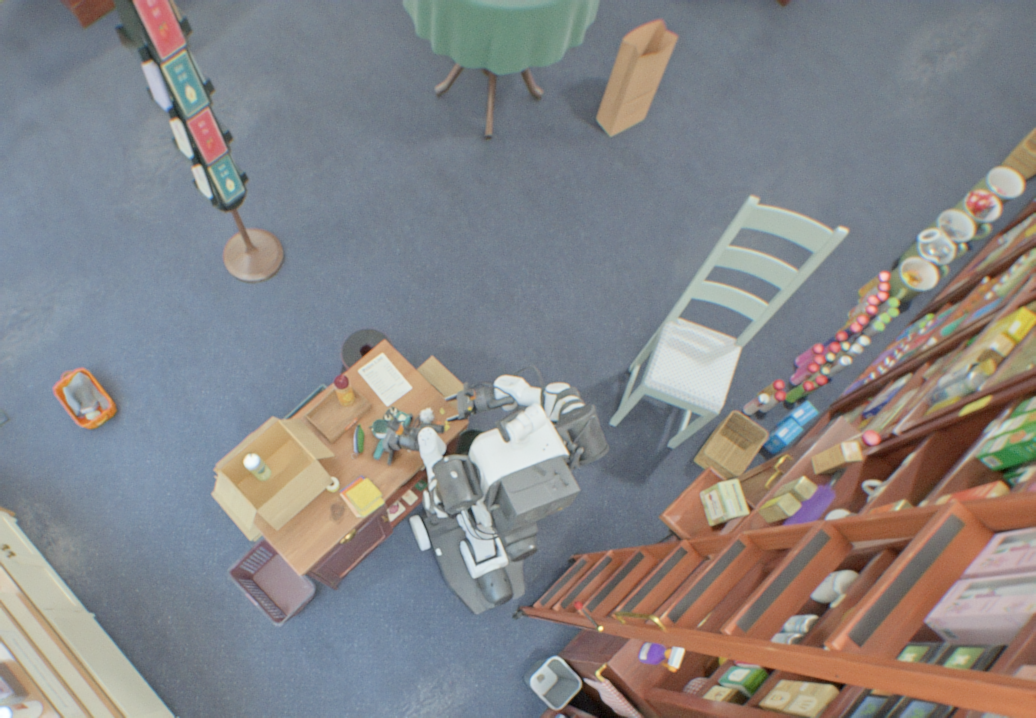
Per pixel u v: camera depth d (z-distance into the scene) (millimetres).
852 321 2795
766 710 1203
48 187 3019
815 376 2737
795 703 1118
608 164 3098
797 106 3197
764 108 3191
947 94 3229
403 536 2644
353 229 2990
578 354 2854
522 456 1272
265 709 2474
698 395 2294
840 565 1471
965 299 2490
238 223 2690
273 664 2514
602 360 2849
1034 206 2805
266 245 2914
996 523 831
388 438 1728
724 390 2297
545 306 2909
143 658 2512
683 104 3189
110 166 3052
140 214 2992
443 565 2446
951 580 827
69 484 2676
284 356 2830
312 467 1701
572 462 1279
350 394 1841
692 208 3045
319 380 2805
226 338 2847
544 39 2477
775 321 2908
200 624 2547
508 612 2576
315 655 2525
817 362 2710
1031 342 1602
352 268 2940
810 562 1081
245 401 2776
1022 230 2683
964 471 1332
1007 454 1280
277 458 1870
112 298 2885
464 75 3212
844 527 1077
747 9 3341
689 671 1688
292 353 2834
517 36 2434
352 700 2486
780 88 3222
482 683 2509
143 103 3142
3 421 2727
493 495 1267
